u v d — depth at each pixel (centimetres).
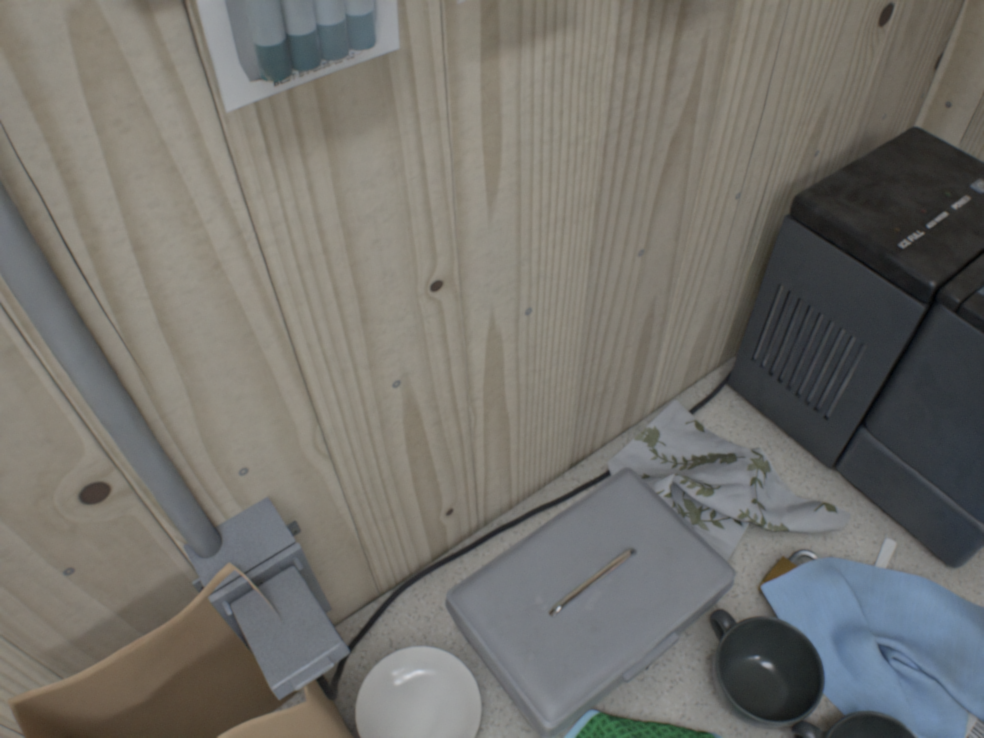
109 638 55.6
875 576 79.1
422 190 47.2
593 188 58.2
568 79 48.9
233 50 31.2
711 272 80.9
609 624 68.8
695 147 63.5
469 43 42.1
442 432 67.1
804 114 71.8
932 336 67.1
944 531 76.8
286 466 56.2
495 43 43.3
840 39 67.1
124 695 51.8
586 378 78.1
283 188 40.6
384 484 66.5
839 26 65.5
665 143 60.3
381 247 48.1
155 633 49.3
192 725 61.1
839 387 80.5
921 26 75.8
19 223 30.8
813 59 66.4
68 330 35.1
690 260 76.0
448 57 41.9
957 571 79.5
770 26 59.0
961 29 80.2
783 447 91.0
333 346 51.2
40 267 32.5
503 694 72.6
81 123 31.5
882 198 72.6
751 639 72.9
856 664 71.4
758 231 81.9
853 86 74.5
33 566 46.0
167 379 43.8
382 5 34.3
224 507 54.6
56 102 30.3
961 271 67.0
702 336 90.5
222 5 29.5
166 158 35.2
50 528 45.0
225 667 59.3
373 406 58.3
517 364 67.8
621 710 71.4
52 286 33.5
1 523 42.2
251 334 45.8
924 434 73.2
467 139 46.8
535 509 85.5
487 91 45.3
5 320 34.9
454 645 76.0
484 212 52.2
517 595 70.9
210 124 35.5
